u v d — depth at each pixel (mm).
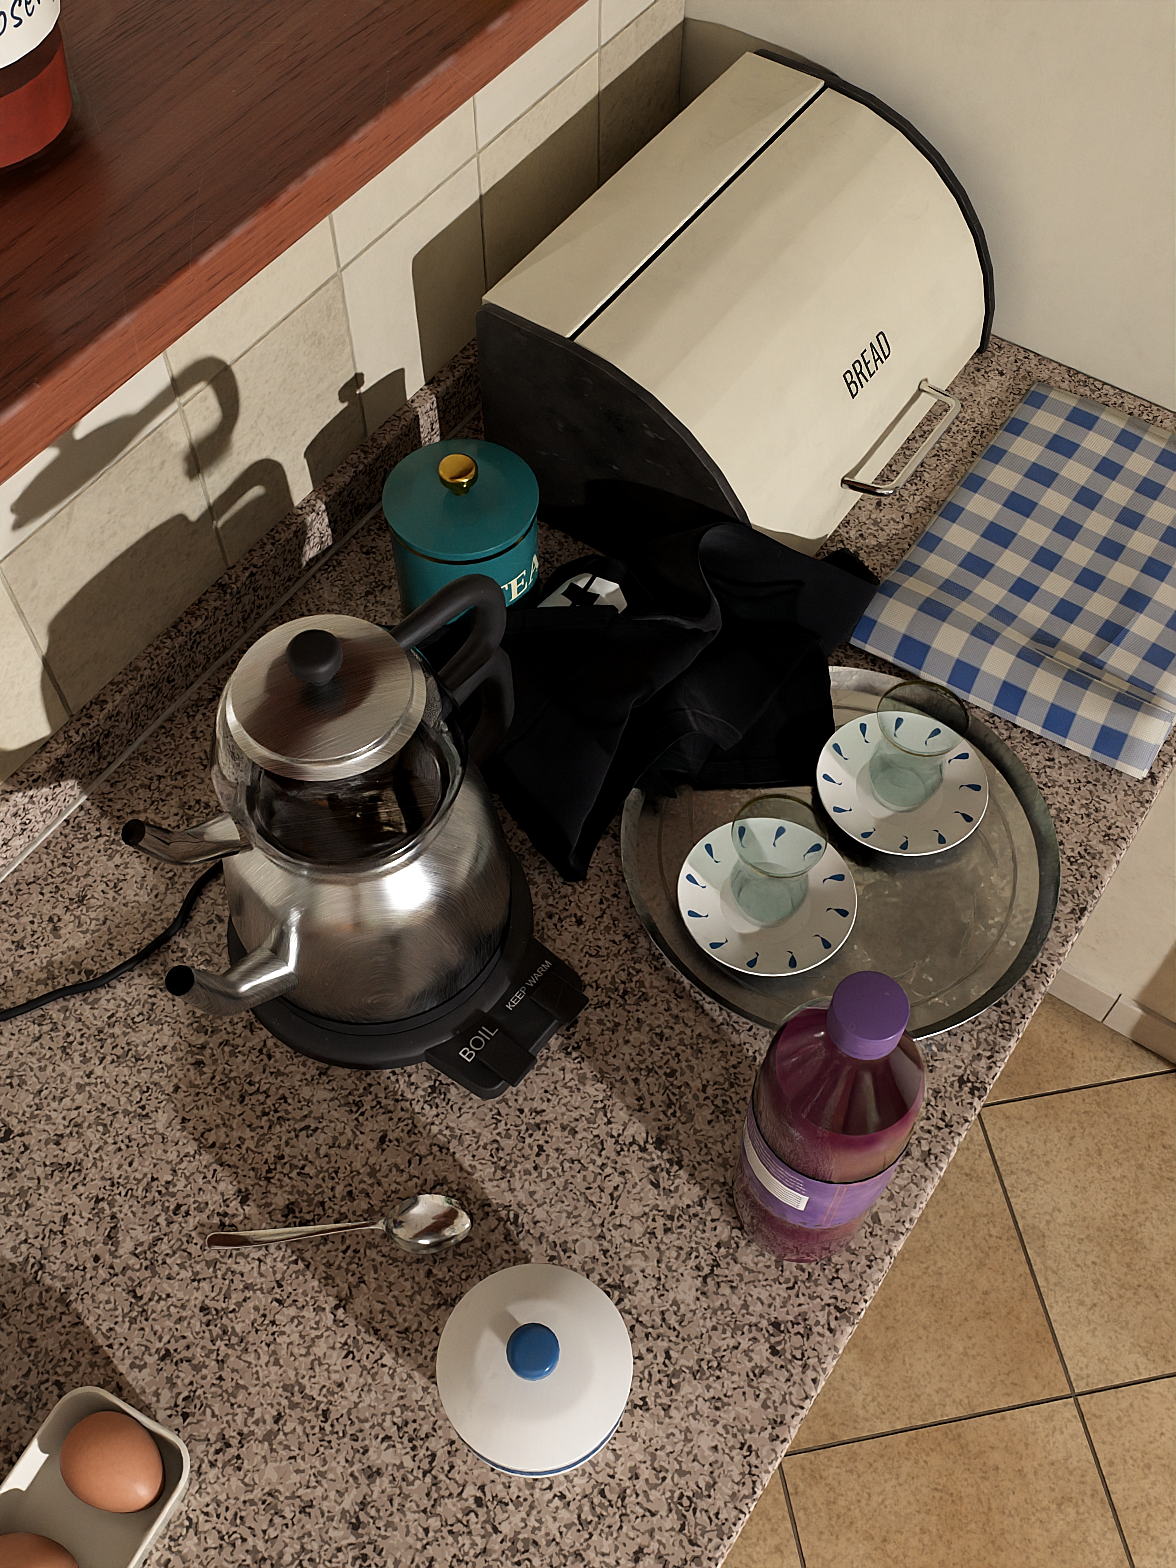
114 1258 842
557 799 968
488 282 1150
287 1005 884
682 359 995
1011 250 1187
